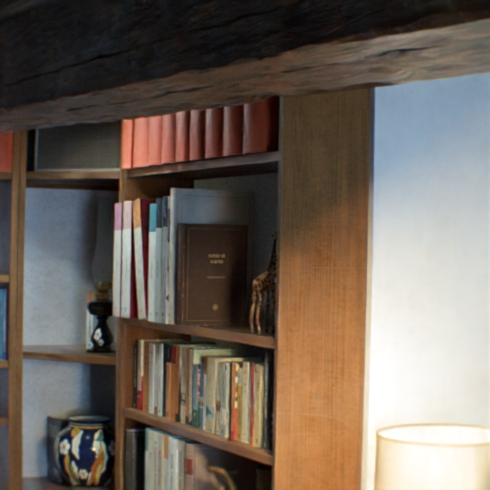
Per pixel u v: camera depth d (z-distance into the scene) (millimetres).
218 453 2845
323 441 2503
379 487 2344
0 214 3390
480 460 2257
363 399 2548
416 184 2589
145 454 3152
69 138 3307
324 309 2501
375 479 2374
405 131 2575
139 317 3009
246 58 1313
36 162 3340
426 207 2602
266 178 2921
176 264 2868
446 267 2628
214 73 1423
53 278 3567
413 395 2590
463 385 2653
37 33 1950
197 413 2854
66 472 3338
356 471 2542
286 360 2461
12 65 2065
